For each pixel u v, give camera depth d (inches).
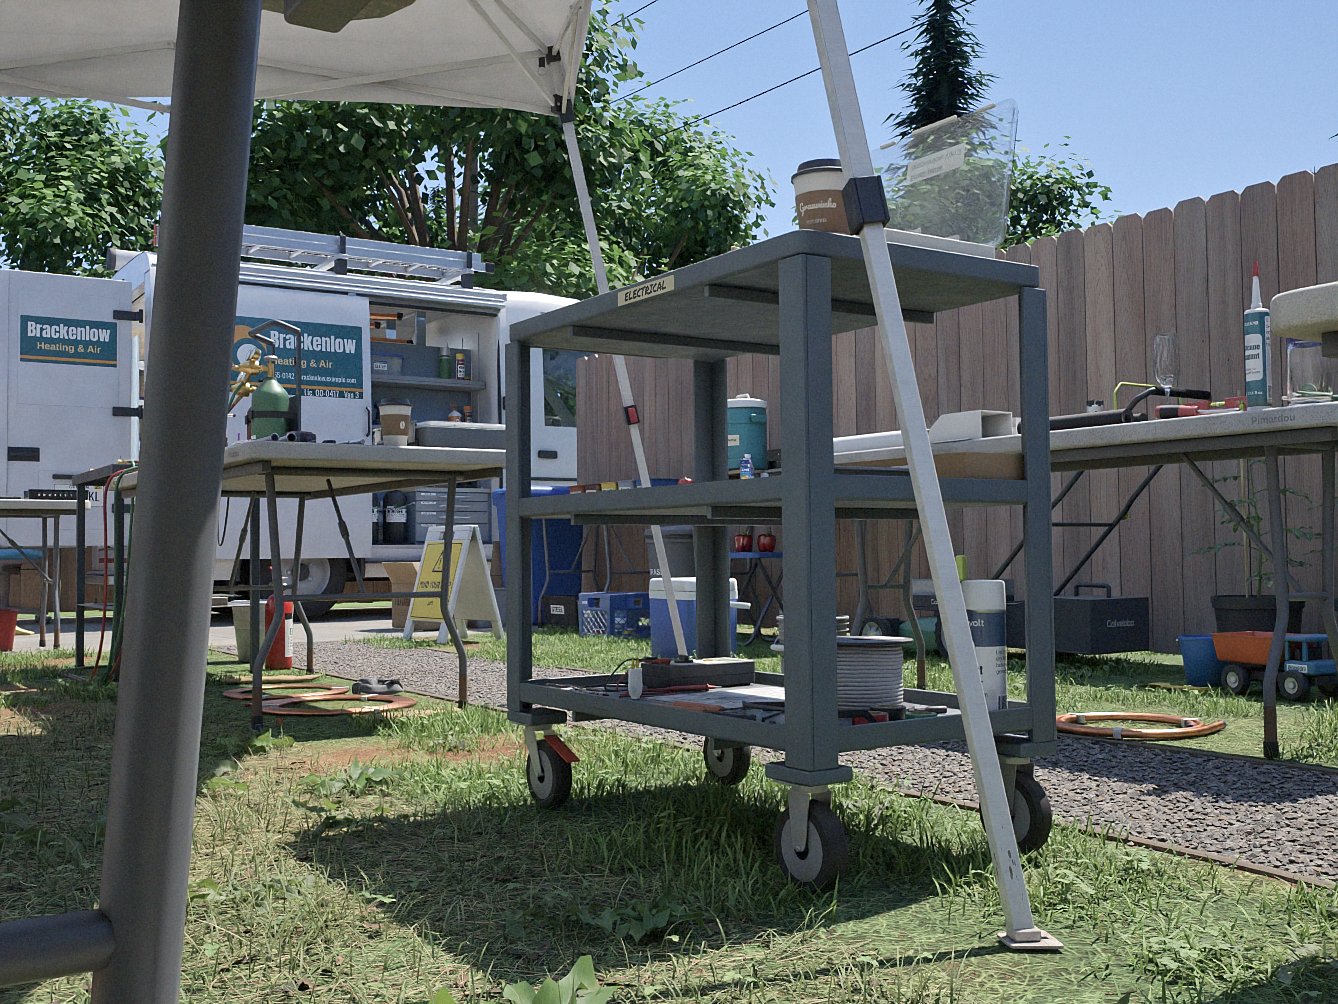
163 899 15.24
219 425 15.89
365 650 250.04
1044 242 225.58
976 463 75.28
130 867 15.12
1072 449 127.74
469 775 105.41
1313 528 184.93
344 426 366.18
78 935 14.88
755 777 101.62
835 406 270.25
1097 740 122.68
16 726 141.31
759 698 88.01
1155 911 65.36
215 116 15.91
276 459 130.91
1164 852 75.65
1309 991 53.37
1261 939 60.60
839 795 91.07
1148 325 207.99
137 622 15.41
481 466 144.45
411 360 408.70
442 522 390.07
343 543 364.63
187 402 15.61
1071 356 220.41
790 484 68.31
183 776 15.47
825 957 57.98
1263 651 156.53
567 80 157.63
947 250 75.81
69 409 338.27
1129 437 120.28
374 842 81.60
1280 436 109.87
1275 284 190.21
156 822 15.21
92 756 118.95
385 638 262.76
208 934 62.97
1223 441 114.24
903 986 54.53
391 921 65.03
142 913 15.11
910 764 111.87
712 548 105.09
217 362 15.87
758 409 272.61
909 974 55.34
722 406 104.53
